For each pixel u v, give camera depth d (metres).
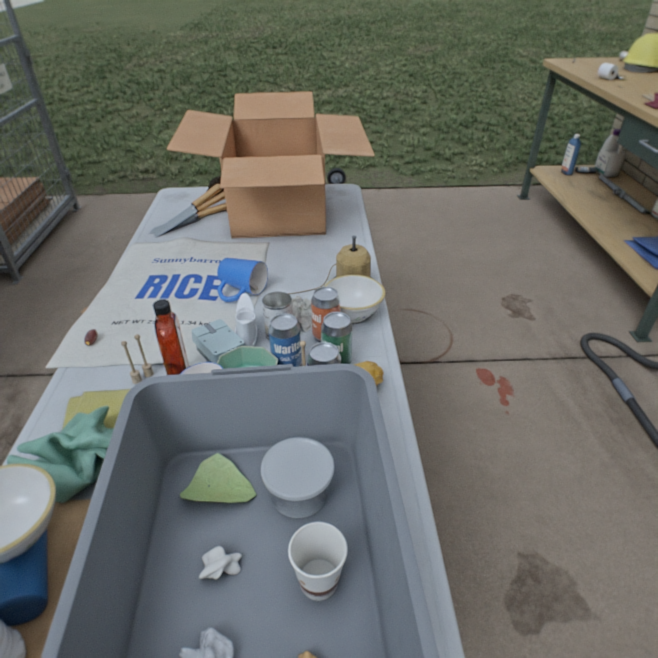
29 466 0.740
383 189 3.755
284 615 0.700
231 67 7.228
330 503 0.837
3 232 2.660
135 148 4.498
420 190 3.734
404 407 1.013
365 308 1.166
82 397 1.025
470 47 8.234
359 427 0.868
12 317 2.523
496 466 1.790
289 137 1.793
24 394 2.095
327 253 1.508
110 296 1.335
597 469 1.777
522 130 4.799
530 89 6.064
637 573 1.487
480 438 1.891
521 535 1.584
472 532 1.593
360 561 0.759
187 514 0.824
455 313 2.517
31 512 0.741
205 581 0.738
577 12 11.899
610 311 2.518
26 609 0.675
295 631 0.684
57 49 8.568
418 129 4.842
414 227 3.262
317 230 1.591
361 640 0.674
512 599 1.432
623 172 3.390
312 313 1.139
